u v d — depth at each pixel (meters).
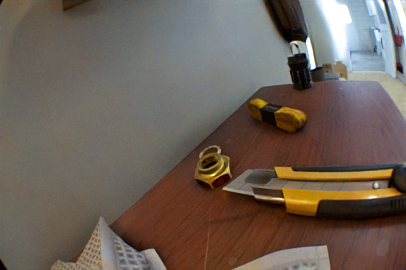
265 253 0.065
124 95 0.163
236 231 0.088
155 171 0.198
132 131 0.174
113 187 0.156
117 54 0.148
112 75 0.149
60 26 0.082
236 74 0.312
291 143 0.140
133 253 0.069
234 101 0.311
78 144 0.126
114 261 0.051
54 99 0.100
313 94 0.206
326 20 1.608
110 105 0.152
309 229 0.064
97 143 0.143
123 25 0.144
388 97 0.093
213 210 0.113
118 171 0.162
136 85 0.172
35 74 0.075
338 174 0.069
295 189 0.080
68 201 0.111
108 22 0.129
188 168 0.181
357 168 0.062
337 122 0.127
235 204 0.109
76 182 0.122
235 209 0.105
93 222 0.131
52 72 0.093
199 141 0.251
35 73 0.075
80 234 0.114
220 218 0.103
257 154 0.151
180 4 0.198
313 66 1.870
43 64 0.081
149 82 0.184
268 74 0.431
